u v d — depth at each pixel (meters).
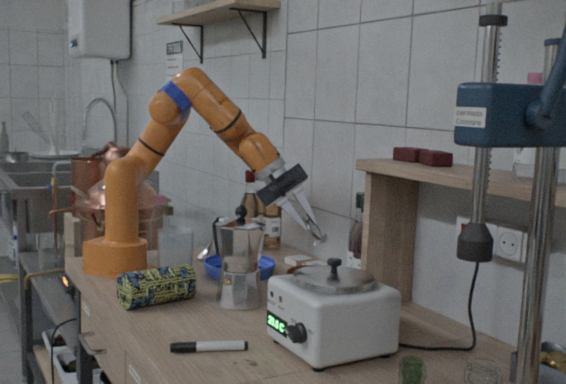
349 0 1.660
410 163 1.281
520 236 1.112
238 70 2.252
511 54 1.213
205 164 2.560
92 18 3.231
